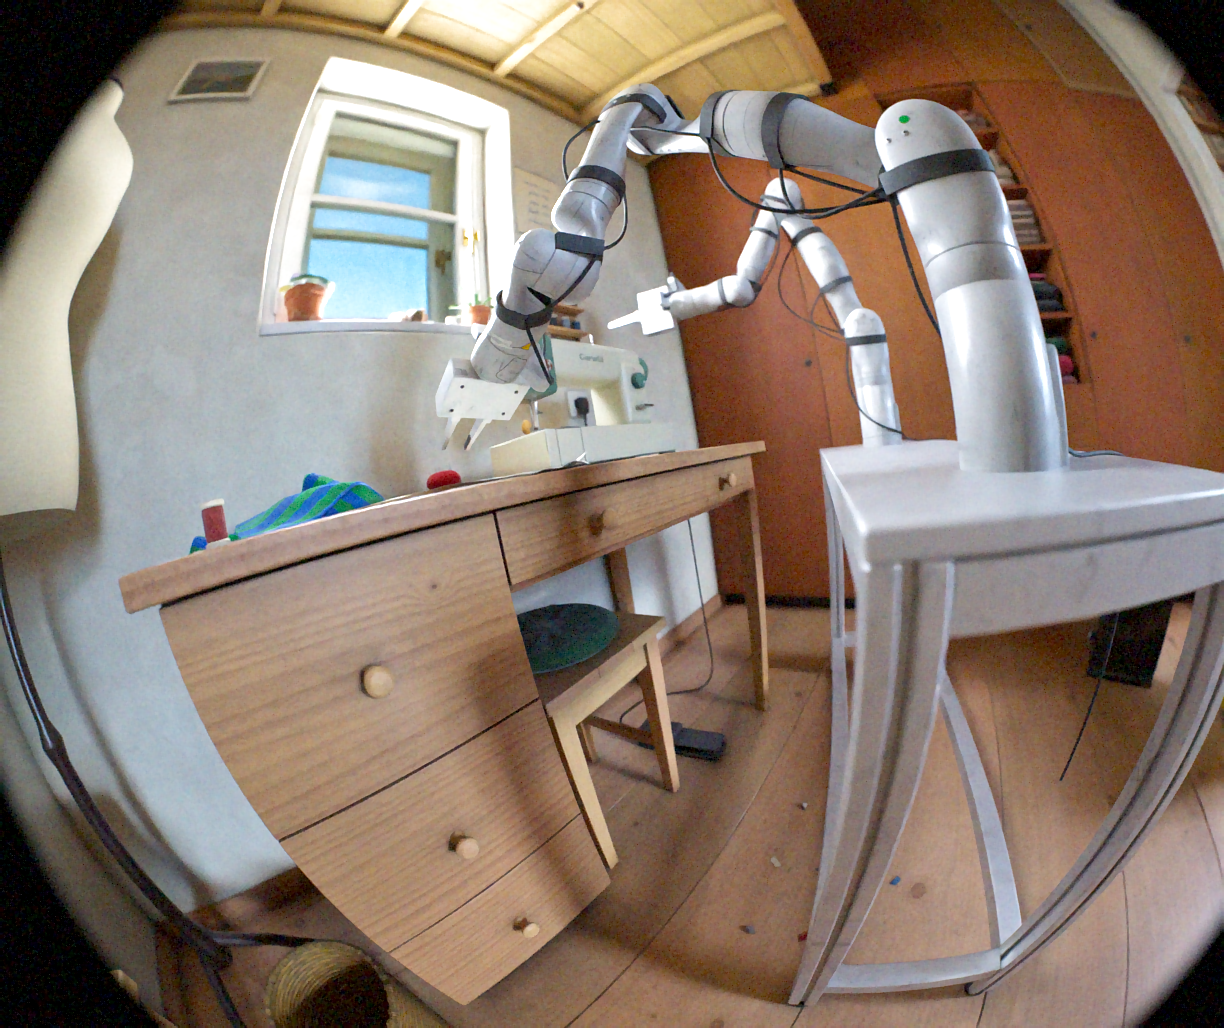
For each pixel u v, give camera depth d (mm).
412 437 784
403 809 274
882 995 218
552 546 461
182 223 245
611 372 862
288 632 223
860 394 831
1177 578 75
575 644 617
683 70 913
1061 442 191
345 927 347
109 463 231
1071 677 673
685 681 1297
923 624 143
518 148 944
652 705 759
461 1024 221
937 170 171
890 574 145
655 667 748
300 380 565
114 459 241
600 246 376
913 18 492
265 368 499
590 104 1065
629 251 1433
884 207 1051
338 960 193
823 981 216
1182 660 86
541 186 1039
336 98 485
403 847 261
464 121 866
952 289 210
